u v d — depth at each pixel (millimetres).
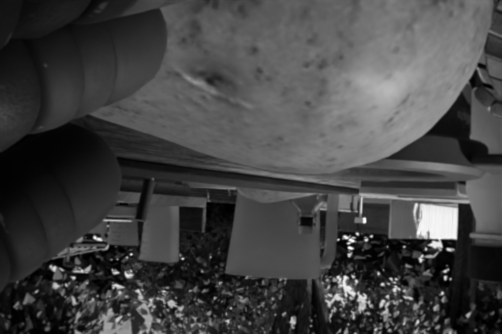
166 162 313
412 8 107
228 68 108
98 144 90
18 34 55
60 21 55
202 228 2510
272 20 104
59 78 72
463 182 2177
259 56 107
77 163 86
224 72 109
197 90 112
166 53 107
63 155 86
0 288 80
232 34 105
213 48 106
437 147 208
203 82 110
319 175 276
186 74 109
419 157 206
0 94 67
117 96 82
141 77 83
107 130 282
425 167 208
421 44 110
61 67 72
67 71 73
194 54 107
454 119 220
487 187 358
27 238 80
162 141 308
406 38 108
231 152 125
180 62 108
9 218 79
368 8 105
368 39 107
